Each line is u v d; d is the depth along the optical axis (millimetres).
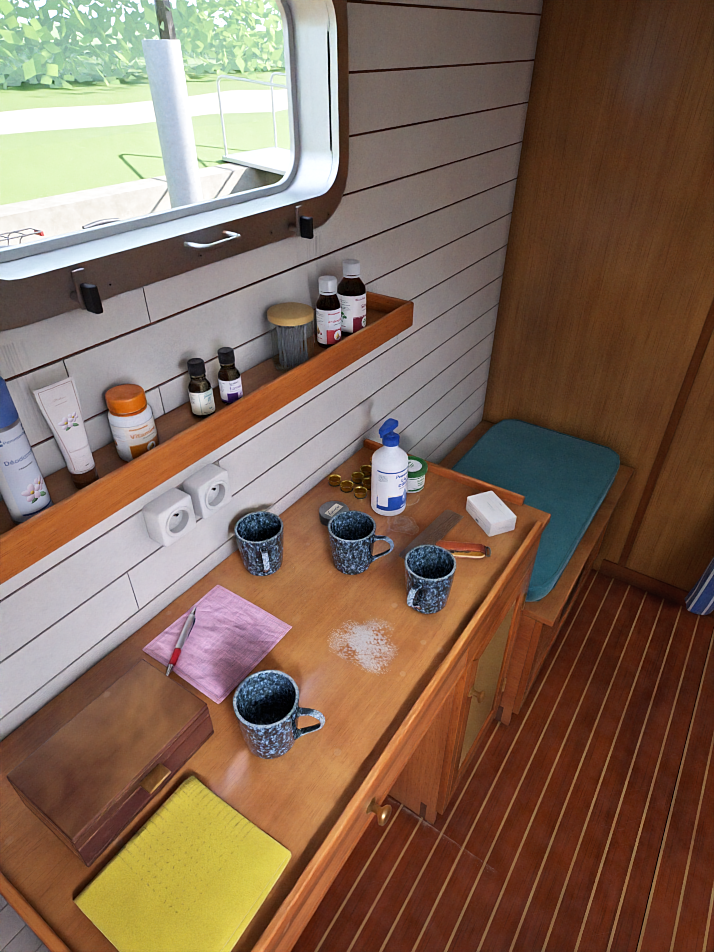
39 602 803
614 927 1297
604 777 1554
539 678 1791
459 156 1349
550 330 1816
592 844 1426
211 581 1065
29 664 824
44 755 736
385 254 1228
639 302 1639
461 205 1436
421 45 1096
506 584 1072
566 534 1543
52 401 662
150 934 640
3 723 821
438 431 1804
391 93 1069
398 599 1034
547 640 1653
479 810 1485
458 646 931
